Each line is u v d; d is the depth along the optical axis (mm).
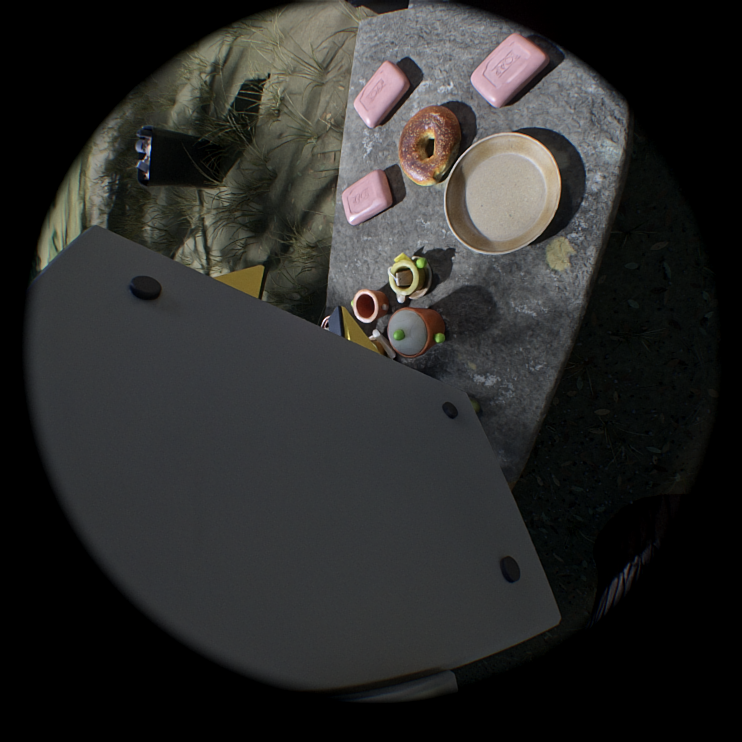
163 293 62
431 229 456
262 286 119
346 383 81
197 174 1963
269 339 74
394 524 59
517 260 391
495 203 389
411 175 434
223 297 73
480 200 399
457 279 447
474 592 59
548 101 323
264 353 69
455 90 386
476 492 83
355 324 142
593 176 316
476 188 399
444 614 51
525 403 422
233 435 52
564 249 354
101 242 59
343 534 52
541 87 323
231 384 58
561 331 375
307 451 59
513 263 395
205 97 1948
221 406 54
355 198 497
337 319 141
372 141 484
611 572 810
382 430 77
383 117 449
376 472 66
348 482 60
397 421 83
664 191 725
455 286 451
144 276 59
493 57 324
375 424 77
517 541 79
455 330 466
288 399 65
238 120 1779
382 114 443
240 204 1967
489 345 438
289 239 1596
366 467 65
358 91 478
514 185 369
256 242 1921
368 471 65
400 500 65
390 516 60
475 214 407
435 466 80
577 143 317
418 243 474
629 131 282
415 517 64
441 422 97
